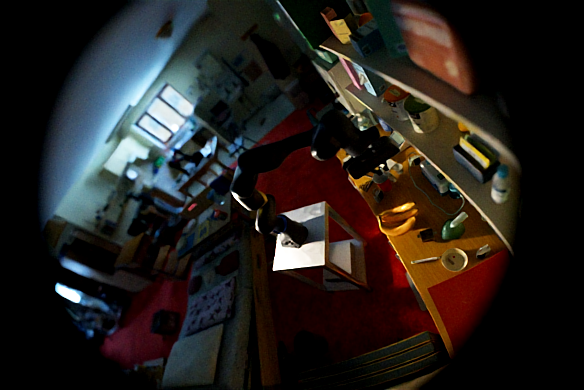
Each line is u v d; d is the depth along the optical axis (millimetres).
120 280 4139
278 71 3611
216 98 5460
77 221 3684
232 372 1219
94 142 3262
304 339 1671
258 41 3259
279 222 1221
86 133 2290
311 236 1362
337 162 2708
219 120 5402
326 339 1673
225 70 5043
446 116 676
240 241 2129
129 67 2049
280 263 1409
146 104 5250
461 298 637
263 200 1138
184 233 2210
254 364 1721
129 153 5304
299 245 1373
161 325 2840
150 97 5154
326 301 1862
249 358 1380
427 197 949
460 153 559
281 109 4737
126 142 5410
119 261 3442
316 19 889
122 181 4834
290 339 1871
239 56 4563
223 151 5774
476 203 494
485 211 470
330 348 1615
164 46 2904
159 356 2934
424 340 837
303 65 3285
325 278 1724
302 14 866
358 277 1653
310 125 3595
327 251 1273
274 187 3320
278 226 1226
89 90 1417
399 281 1568
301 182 2960
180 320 3078
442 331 653
